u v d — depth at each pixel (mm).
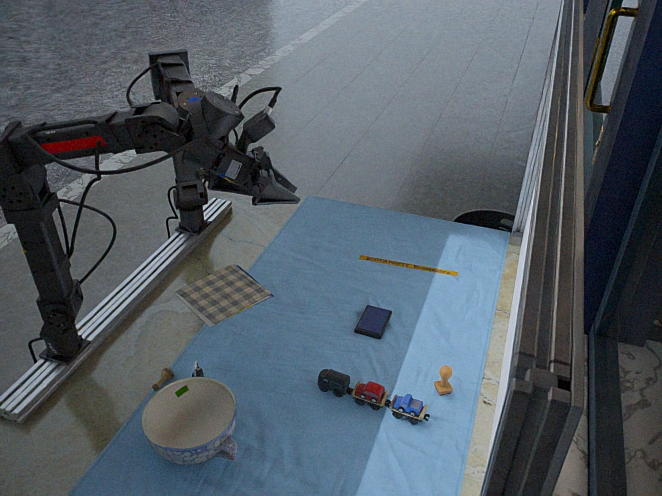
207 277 1426
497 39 6460
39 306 1078
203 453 956
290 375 1168
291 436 1047
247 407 1100
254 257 1504
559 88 694
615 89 1560
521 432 319
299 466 997
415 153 4006
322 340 1253
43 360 1152
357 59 5776
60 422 1067
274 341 1248
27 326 2518
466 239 1586
